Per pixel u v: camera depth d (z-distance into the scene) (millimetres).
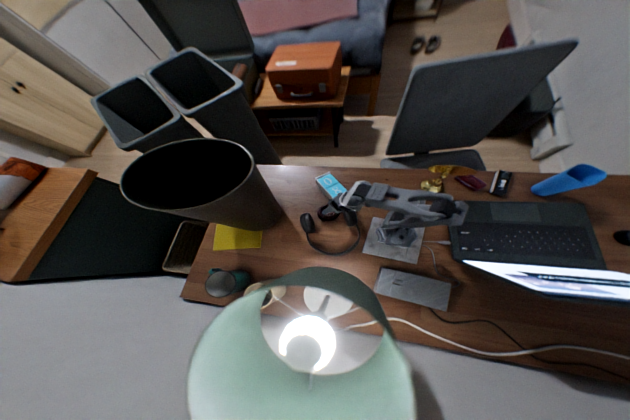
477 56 500
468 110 659
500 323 415
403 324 442
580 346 382
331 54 961
